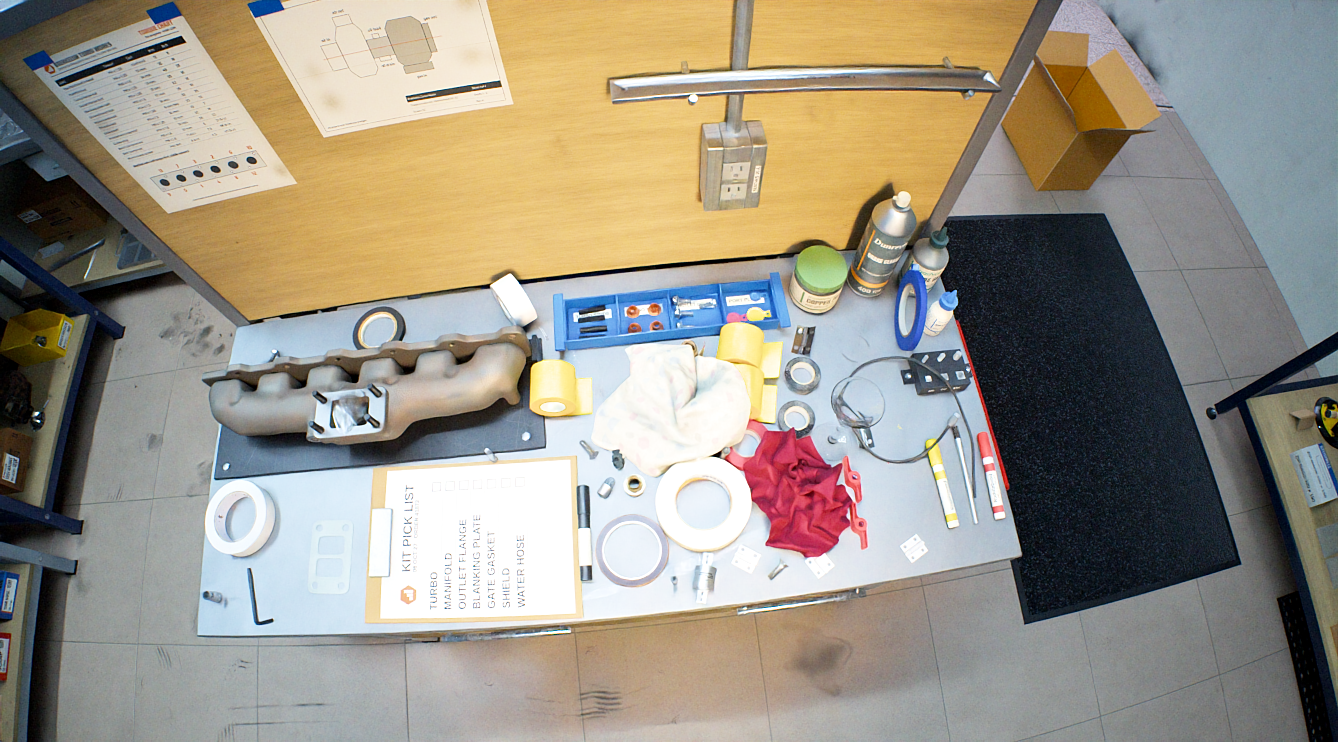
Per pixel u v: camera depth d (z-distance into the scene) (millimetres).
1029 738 1503
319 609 813
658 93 622
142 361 1993
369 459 892
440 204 821
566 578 830
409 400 842
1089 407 1876
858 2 593
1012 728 1516
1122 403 1881
